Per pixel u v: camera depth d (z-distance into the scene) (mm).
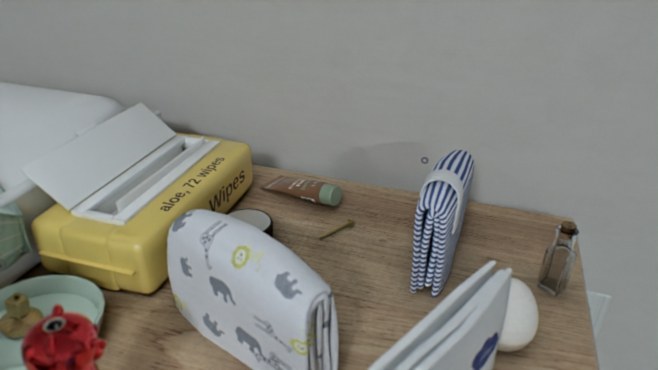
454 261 482
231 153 546
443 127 573
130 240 409
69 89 715
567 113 526
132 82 676
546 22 494
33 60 711
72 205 440
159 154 532
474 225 536
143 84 672
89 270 431
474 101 549
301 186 566
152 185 476
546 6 488
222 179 514
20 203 433
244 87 628
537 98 528
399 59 554
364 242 506
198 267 362
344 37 561
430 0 517
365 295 439
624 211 553
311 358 332
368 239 511
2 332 380
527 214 556
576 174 551
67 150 469
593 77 503
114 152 503
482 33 516
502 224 538
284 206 562
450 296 292
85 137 491
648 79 489
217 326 376
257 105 634
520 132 549
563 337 401
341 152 627
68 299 421
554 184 564
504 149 563
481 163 579
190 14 606
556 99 523
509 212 559
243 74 620
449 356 262
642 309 599
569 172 553
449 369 271
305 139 635
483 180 587
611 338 629
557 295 443
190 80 647
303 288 314
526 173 568
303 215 547
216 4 590
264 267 322
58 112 531
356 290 444
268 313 321
